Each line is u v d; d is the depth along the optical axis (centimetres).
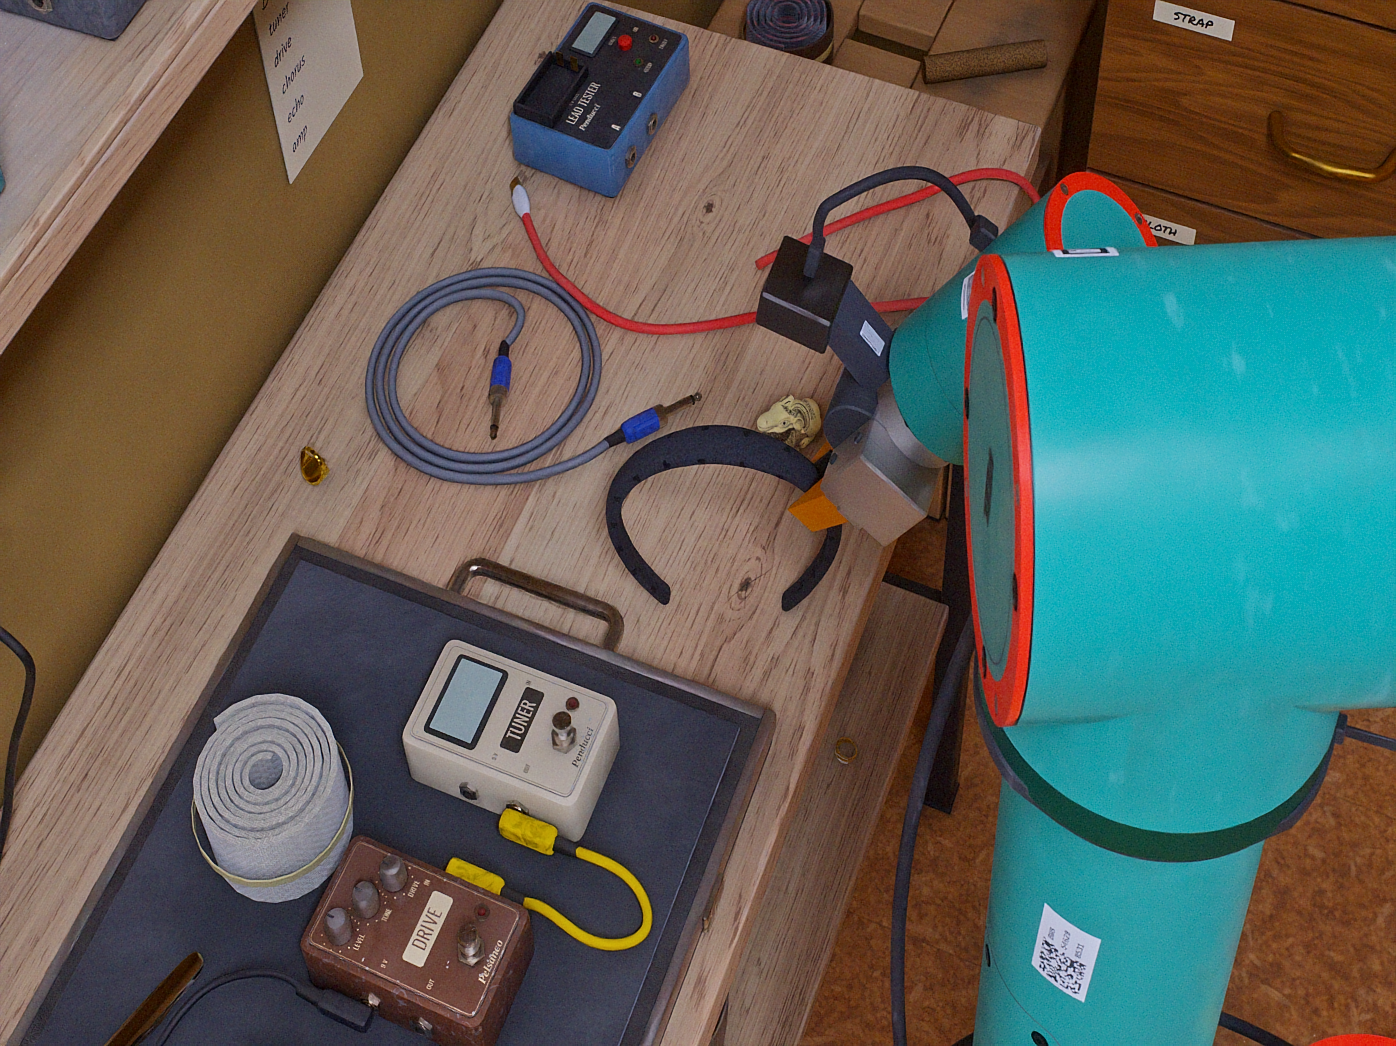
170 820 113.9
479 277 141.9
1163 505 50.9
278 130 132.0
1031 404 51.2
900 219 144.0
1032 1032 69.1
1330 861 202.2
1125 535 51.0
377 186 148.0
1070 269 53.9
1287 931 198.0
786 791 117.5
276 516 130.6
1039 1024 68.5
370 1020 104.2
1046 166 217.8
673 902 110.0
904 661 181.2
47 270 82.6
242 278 132.5
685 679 118.4
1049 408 51.1
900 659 181.4
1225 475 50.8
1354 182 170.0
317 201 139.8
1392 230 171.5
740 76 153.4
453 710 112.5
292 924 109.8
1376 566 51.2
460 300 140.7
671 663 122.9
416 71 149.5
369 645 120.3
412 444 132.9
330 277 143.0
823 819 172.3
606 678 118.3
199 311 128.3
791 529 128.4
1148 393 51.2
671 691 118.1
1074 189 97.0
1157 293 52.8
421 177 148.4
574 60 147.2
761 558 127.2
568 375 136.6
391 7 143.3
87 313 116.4
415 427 134.5
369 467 132.7
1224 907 63.3
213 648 124.8
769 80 153.0
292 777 108.8
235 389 135.1
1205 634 52.0
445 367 137.5
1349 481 50.8
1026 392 51.4
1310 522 50.9
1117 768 56.4
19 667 118.4
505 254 143.5
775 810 116.8
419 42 148.8
